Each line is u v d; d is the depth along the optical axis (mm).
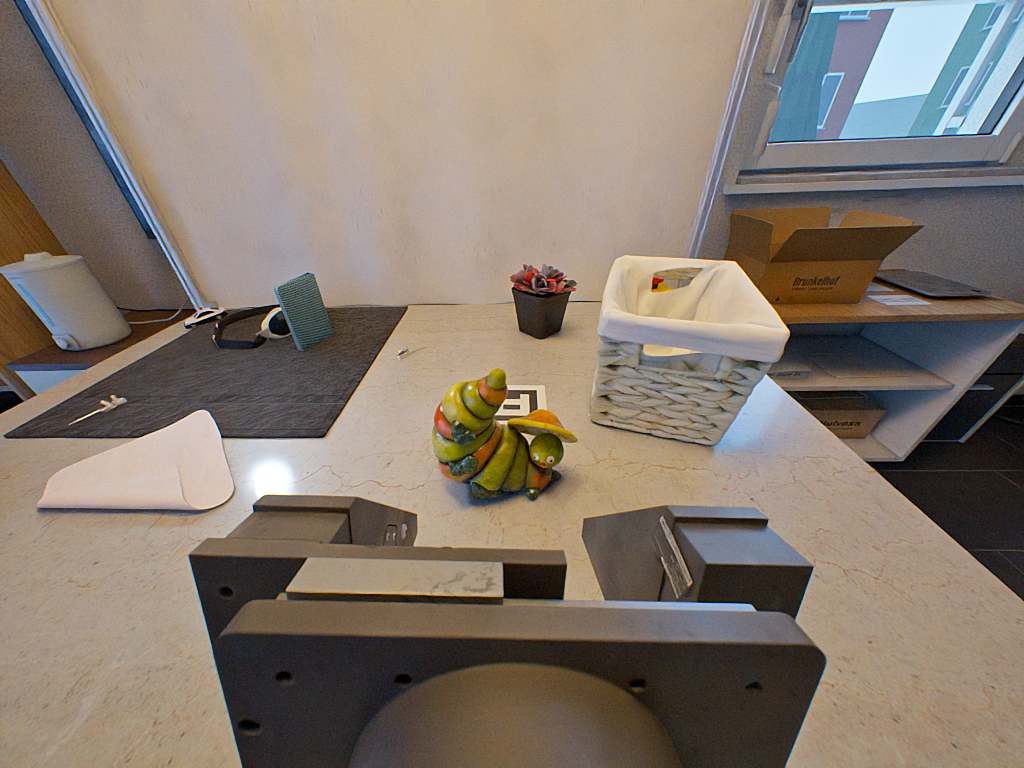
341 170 627
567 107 568
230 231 696
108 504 323
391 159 612
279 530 83
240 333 655
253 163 627
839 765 183
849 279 951
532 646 56
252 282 755
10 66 990
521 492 335
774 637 57
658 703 60
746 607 69
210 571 72
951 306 947
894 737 191
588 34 518
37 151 1106
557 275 547
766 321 313
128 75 558
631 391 371
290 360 561
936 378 1100
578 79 548
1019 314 901
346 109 573
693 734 62
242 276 746
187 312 1364
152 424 435
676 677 58
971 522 1084
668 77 536
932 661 218
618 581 127
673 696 59
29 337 1157
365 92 559
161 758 193
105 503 323
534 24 512
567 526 304
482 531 302
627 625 59
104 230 1238
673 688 59
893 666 216
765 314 325
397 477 356
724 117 552
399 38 525
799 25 917
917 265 1222
